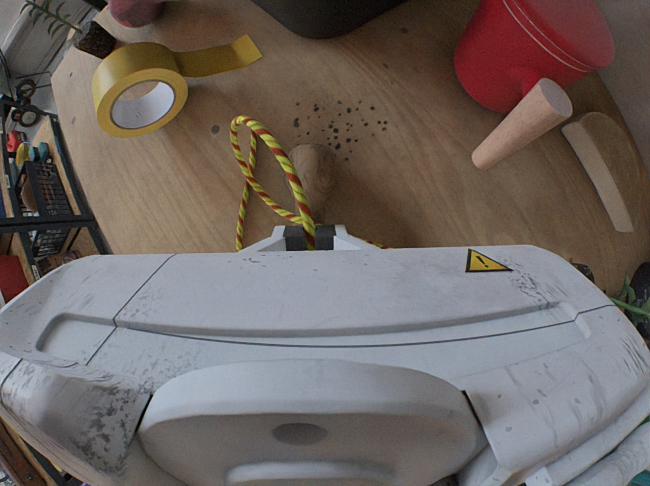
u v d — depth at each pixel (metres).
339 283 0.067
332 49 0.195
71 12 0.962
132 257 0.079
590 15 0.064
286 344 0.051
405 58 0.190
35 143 1.128
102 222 0.232
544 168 0.188
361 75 0.196
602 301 0.051
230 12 0.196
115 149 0.222
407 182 0.202
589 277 0.147
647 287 0.155
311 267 0.074
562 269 0.069
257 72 0.202
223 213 0.218
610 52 0.068
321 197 0.182
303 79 0.200
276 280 0.068
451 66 0.187
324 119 0.203
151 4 0.166
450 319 0.054
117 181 0.225
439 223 0.203
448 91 0.190
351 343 0.052
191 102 0.210
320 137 0.204
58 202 1.131
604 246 0.187
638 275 0.175
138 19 0.174
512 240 0.199
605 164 0.152
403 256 0.080
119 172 0.224
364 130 0.201
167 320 0.052
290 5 0.141
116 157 0.222
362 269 0.073
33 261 0.715
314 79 0.199
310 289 0.065
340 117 0.201
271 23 0.195
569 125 0.165
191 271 0.072
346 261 0.077
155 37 0.205
